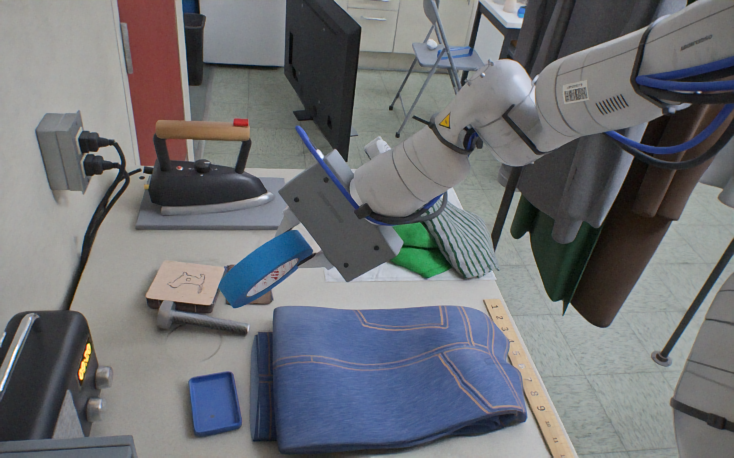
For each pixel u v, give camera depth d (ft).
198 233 3.441
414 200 2.004
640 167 4.519
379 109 12.021
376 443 2.355
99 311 2.868
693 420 0.960
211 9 11.950
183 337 2.796
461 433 2.510
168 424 2.415
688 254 9.053
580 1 4.304
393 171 1.973
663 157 4.221
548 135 1.674
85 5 3.362
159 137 3.317
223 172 3.525
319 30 10.002
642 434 6.235
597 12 4.067
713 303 1.034
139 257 3.215
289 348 2.595
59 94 2.923
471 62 10.639
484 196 9.754
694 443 0.956
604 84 1.424
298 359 2.540
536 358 6.947
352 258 2.217
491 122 1.803
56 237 2.879
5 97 2.300
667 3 3.429
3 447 1.130
